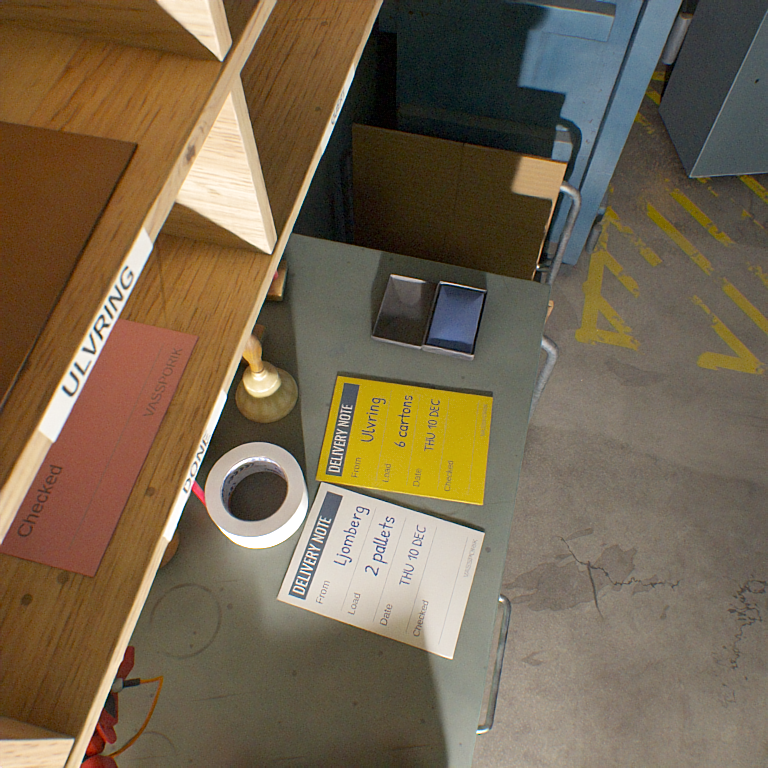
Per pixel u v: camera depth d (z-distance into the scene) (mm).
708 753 1549
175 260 431
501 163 1464
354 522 807
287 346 917
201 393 389
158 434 377
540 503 1814
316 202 1585
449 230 1651
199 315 413
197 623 755
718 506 1813
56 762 296
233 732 706
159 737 704
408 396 883
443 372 901
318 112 492
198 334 406
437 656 741
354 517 810
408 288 958
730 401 1955
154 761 694
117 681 585
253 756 697
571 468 1860
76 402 384
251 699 721
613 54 1510
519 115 1712
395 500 821
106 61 308
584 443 1893
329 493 823
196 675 731
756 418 1931
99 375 392
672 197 2302
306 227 1548
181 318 411
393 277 965
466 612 762
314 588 772
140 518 355
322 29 534
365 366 904
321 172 1572
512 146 1750
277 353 912
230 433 859
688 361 2014
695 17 2182
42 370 236
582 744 1556
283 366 903
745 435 1907
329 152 1602
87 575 341
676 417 1931
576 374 1992
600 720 1579
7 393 230
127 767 691
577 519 1795
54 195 269
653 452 1882
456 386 891
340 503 817
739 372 1998
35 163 277
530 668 1628
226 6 326
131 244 262
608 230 2237
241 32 318
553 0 1415
